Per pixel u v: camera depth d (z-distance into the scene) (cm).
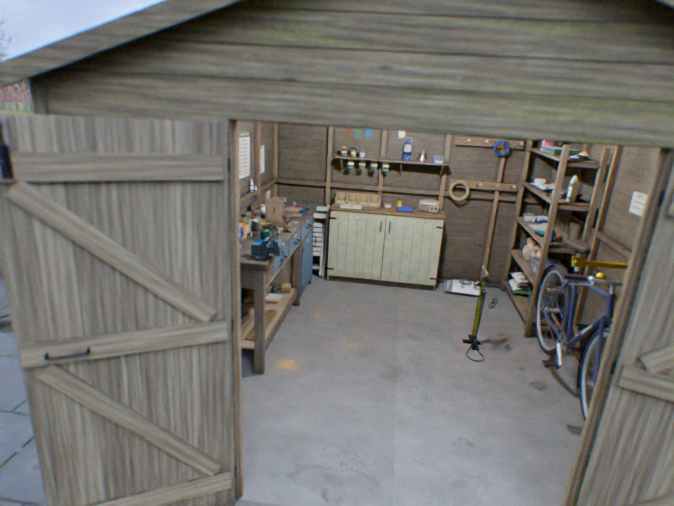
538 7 154.1
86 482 202.3
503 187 513.4
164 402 204.2
